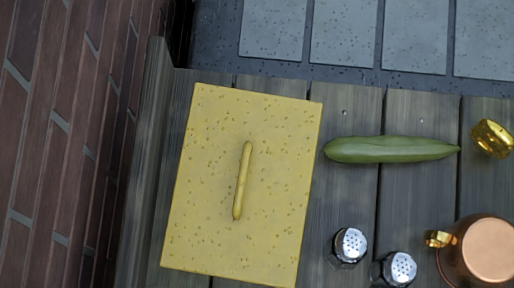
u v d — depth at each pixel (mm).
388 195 1010
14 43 668
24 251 751
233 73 1285
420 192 1011
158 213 1010
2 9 632
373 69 1283
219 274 908
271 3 1309
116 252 1200
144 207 921
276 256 912
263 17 1303
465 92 1271
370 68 1281
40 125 763
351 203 1009
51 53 777
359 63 1281
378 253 993
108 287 1168
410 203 1007
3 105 657
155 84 935
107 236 1122
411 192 1011
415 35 1292
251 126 950
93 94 967
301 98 1044
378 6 1310
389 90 1045
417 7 1304
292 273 907
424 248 993
